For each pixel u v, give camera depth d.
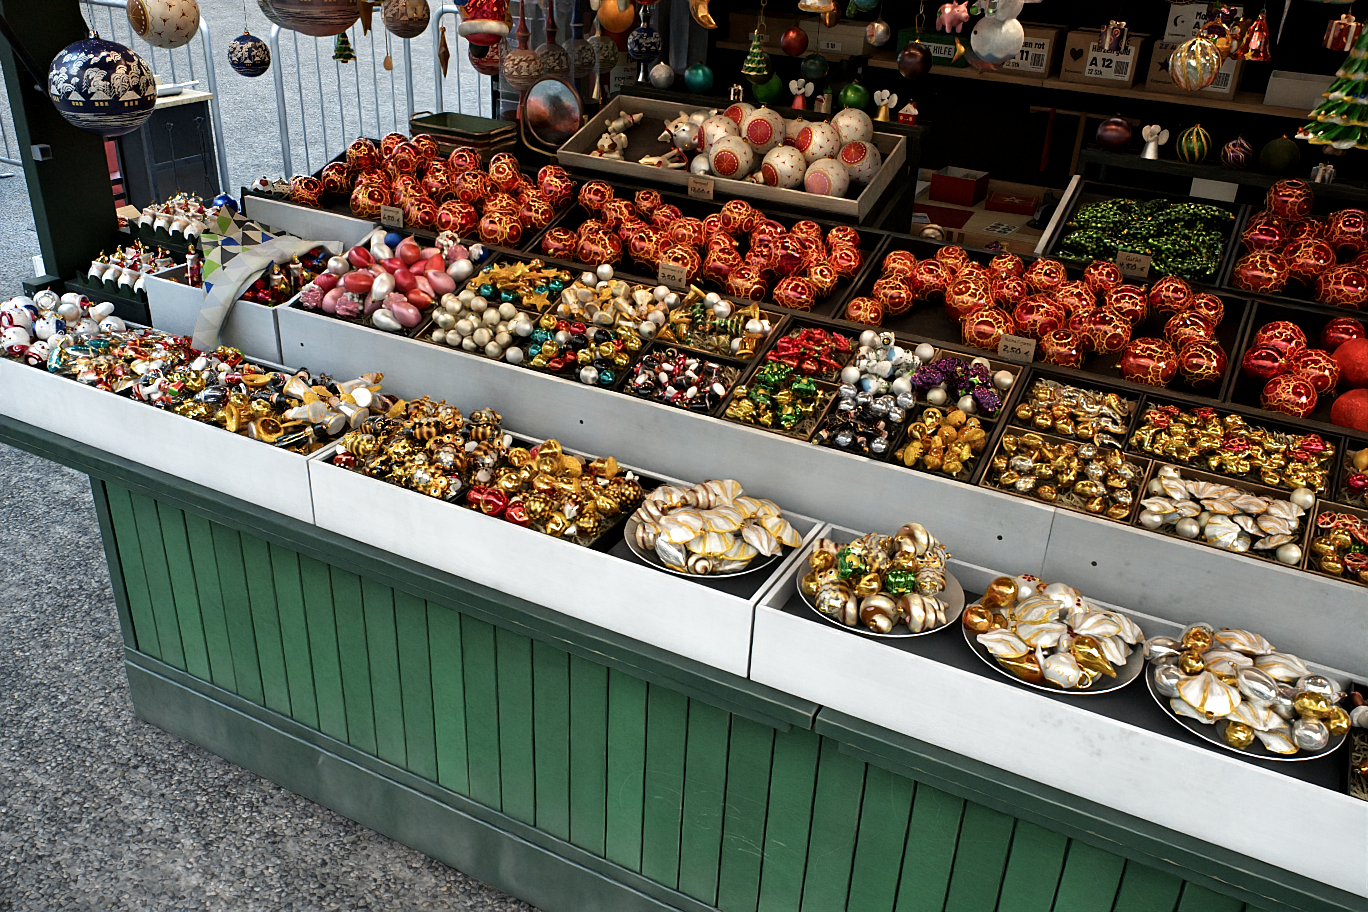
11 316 2.010
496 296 2.002
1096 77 3.342
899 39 3.578
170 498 1.895
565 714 2.056
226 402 1.881
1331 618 1.376
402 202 2.206
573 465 1.690
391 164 2.303
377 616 2.195
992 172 3.782
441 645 2.140
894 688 1.391
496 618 1.643
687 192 2.160
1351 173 3.319
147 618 2.571
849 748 1.436
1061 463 1.526
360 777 2.398
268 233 2.200
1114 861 1.641
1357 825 1.188
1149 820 1.299
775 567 1.590
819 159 2.052
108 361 1.978
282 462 1.756
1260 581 1.398
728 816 1.965
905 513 1.588
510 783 2.201
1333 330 1.676
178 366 1.995
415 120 2.525
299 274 2.116
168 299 2.124
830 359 1.750
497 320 1.882
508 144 2.485
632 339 1.822
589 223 2.073
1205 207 1.906
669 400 1.736
